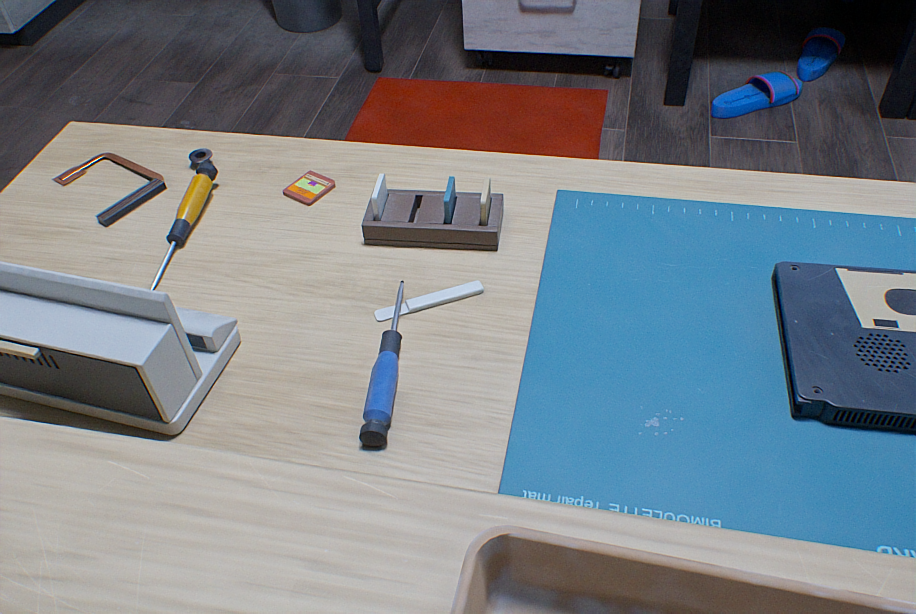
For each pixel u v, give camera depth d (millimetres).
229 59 2303
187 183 590
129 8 2591
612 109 1998
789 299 448
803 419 408
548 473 394
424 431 419
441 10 2448
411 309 479
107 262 531
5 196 592
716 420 411
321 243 532
